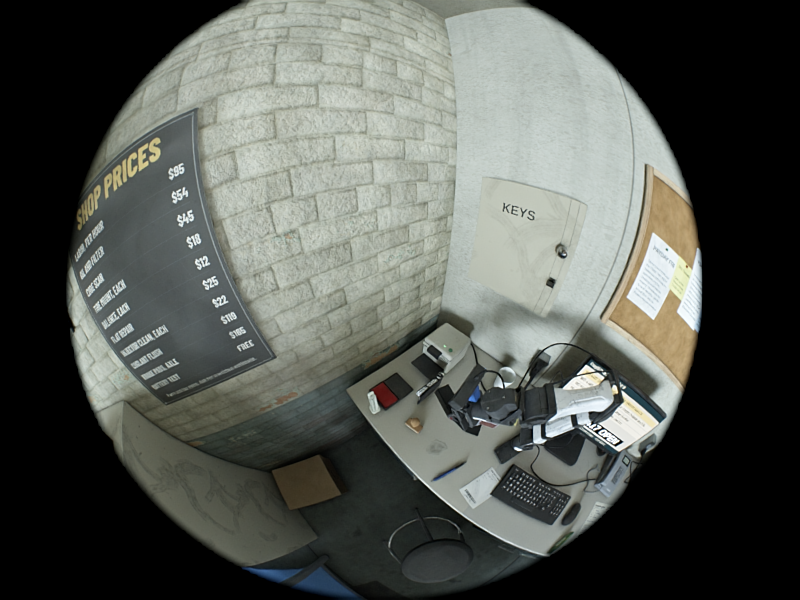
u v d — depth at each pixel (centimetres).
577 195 30.6
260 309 40.6
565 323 45.3
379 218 51.3
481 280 61.9
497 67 25.1
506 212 45.5
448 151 54.4
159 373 22.7
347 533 47.8
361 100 31.1
